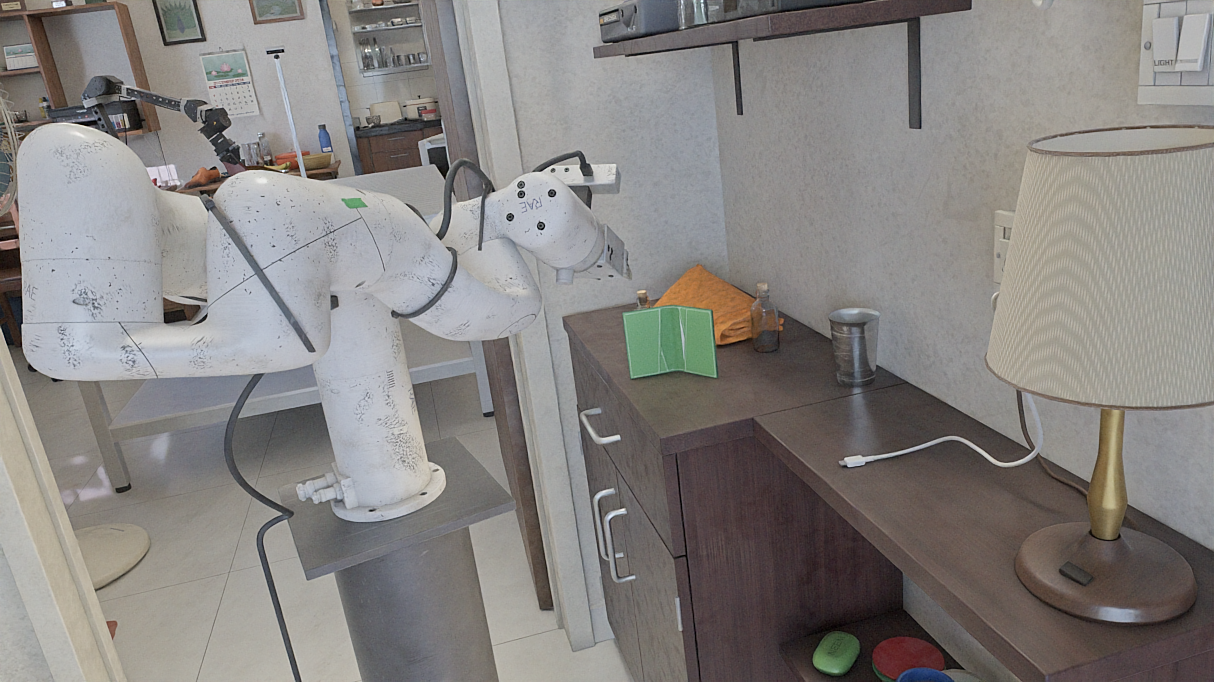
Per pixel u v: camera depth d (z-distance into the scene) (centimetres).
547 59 149.7
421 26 775.4
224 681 186.7
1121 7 69.9
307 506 96.7
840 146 117.9
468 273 75.7
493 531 233.8
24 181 56.8
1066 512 79.1
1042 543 71.6
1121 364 56.1
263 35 530.7
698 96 158.0
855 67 110.4
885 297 114.1
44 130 57.3
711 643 116.1
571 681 173.3
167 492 283.9
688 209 163.5
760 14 90.5
